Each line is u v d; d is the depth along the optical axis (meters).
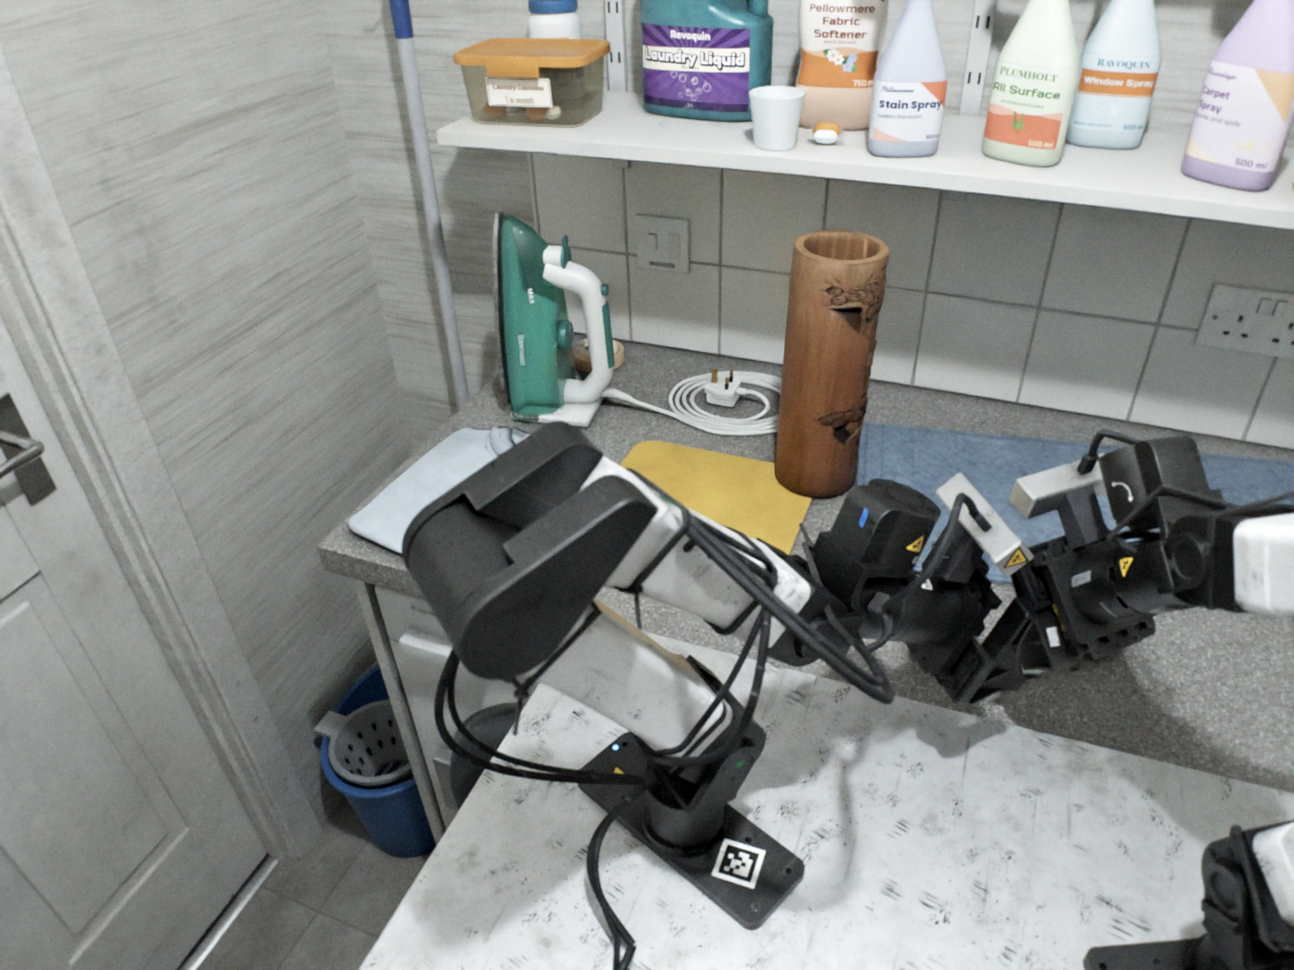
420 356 1.696
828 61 1.012
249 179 1.306
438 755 1.322
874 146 0.961
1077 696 0.866
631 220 1.369
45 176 1.000
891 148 0.955
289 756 1.641
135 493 1.211
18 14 0.942
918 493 0.675
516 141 1.080
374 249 1.591
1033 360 1.260
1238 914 0.538
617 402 1.341
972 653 0.706
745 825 0.722
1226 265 1.095
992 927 0.655
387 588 1.161
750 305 1.377
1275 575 0.502
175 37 1.136
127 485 1.196
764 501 1.130
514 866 0.709
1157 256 1.121
